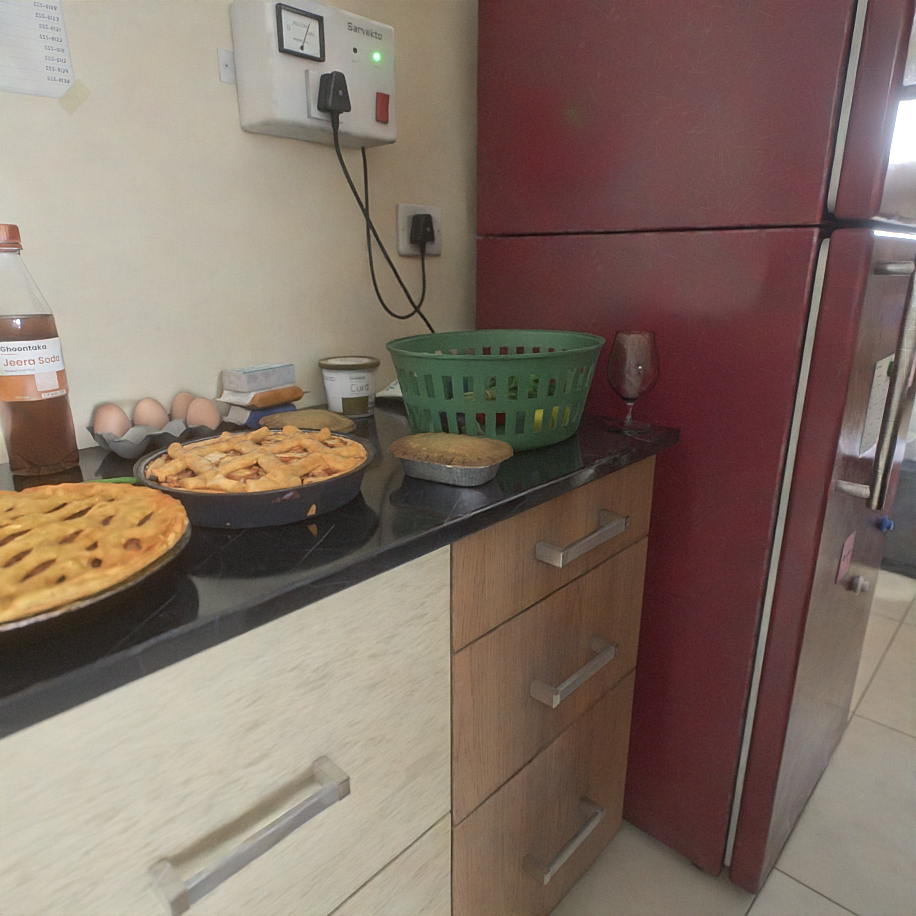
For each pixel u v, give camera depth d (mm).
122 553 441
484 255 1226
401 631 638
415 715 680
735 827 1134
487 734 791
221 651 492
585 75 1015
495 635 760
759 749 1059
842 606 1170
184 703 478
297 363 1073
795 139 841
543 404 816
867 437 1026
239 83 899
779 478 948
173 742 478
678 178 952
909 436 4285
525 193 1135
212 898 533
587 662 952
